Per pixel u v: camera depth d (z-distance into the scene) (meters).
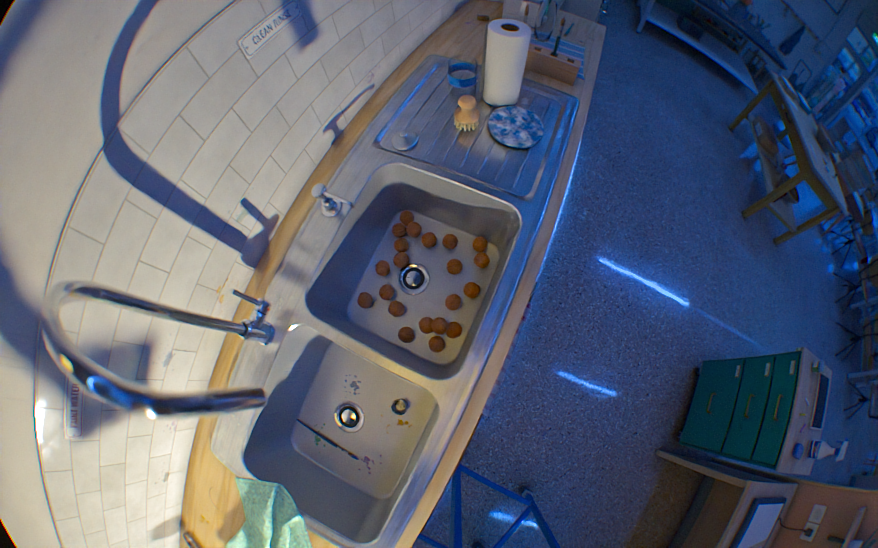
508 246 0.711
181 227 0.359
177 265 0.373
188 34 0.209
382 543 0.426
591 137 1.782
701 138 1.833
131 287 0.280
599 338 1.417
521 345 1.421
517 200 0.624
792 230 1.309
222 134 0.369
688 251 1.543
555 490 1.199
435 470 0.476
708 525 0.838
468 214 0.740
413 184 0.718
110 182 0.198
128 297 0.211
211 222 0.424
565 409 1.323
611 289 1.488
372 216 0.731
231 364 0.533
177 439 0.417
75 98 0.091
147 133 0.230
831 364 1.171
